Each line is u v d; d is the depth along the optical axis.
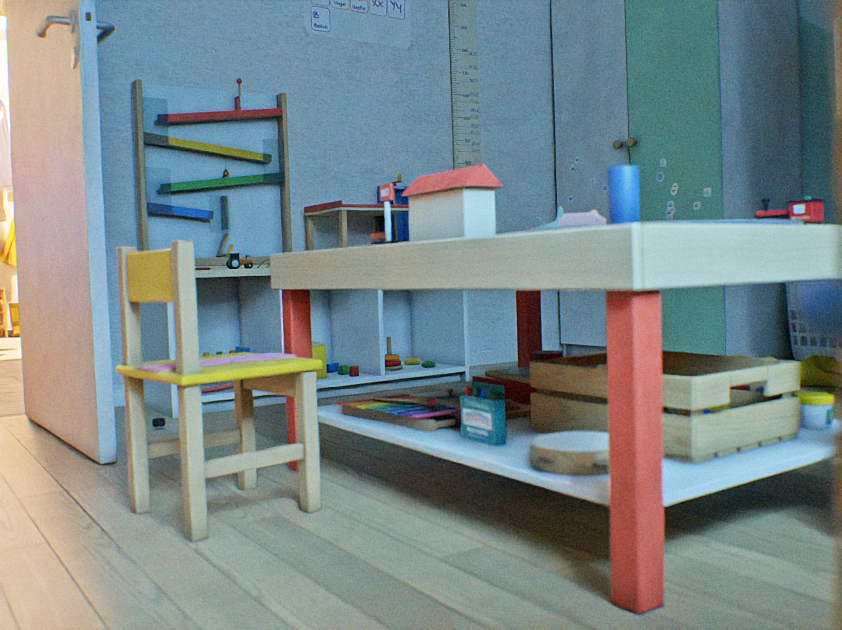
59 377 2.241
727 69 3.211
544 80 3.954
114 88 2.856
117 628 1.036
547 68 3.963
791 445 1.329
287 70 3.217
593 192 3.757
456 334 3.265
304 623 1.039
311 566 1.243
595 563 1.215
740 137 3.264
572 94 3.830
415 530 1.401
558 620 1.022
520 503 1.540
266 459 1.466
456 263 1.273
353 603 1.098
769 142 3.373
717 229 1.065
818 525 1.342
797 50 3.476
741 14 3.256
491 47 3.772
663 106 3.401
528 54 3.896
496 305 3.820
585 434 1.302
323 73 3.303
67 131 2.025
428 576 1.187
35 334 2.476
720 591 1.091
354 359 3.172
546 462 1.210
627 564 1.035
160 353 2.666
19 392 3.320
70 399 2.150
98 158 1.925
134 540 1.389
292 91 3.231
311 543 1.350
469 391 1.477
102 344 1.940
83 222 1.941
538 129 3.939
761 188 3.348
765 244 1.124
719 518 1.403
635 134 3.533
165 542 1.375
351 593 1.133
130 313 1.526
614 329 1.033
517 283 1.157
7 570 1.254
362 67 3.402
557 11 3.879
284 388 1.567
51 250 2.235
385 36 3.458
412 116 3.543
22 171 2.509
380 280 1.463
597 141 3.718
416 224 1.412
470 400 1.461
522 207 3.894
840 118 0.255
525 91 3.890
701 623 0.996
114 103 2.857
